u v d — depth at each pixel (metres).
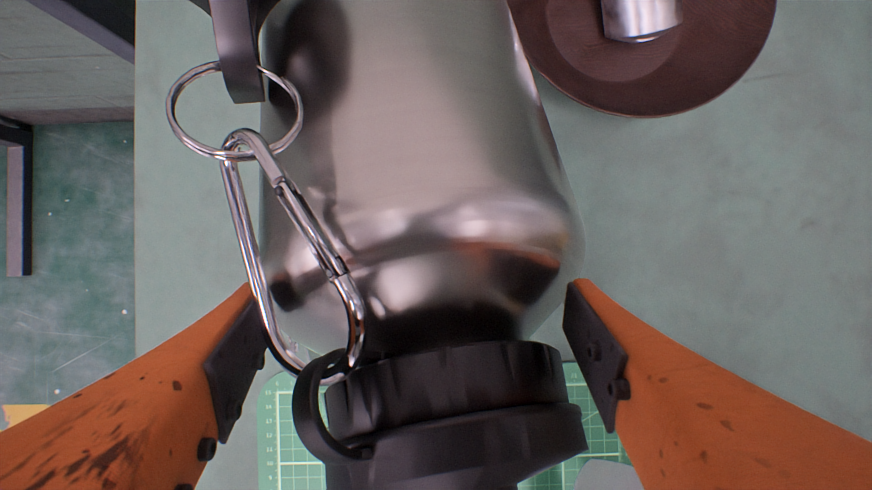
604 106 0.316
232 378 0.074
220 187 0.352
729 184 0.353
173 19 0.356
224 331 0.075
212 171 0.353
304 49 0.103
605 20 0.327
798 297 0.350
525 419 0.077
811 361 0.349
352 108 0.090
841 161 0.354
